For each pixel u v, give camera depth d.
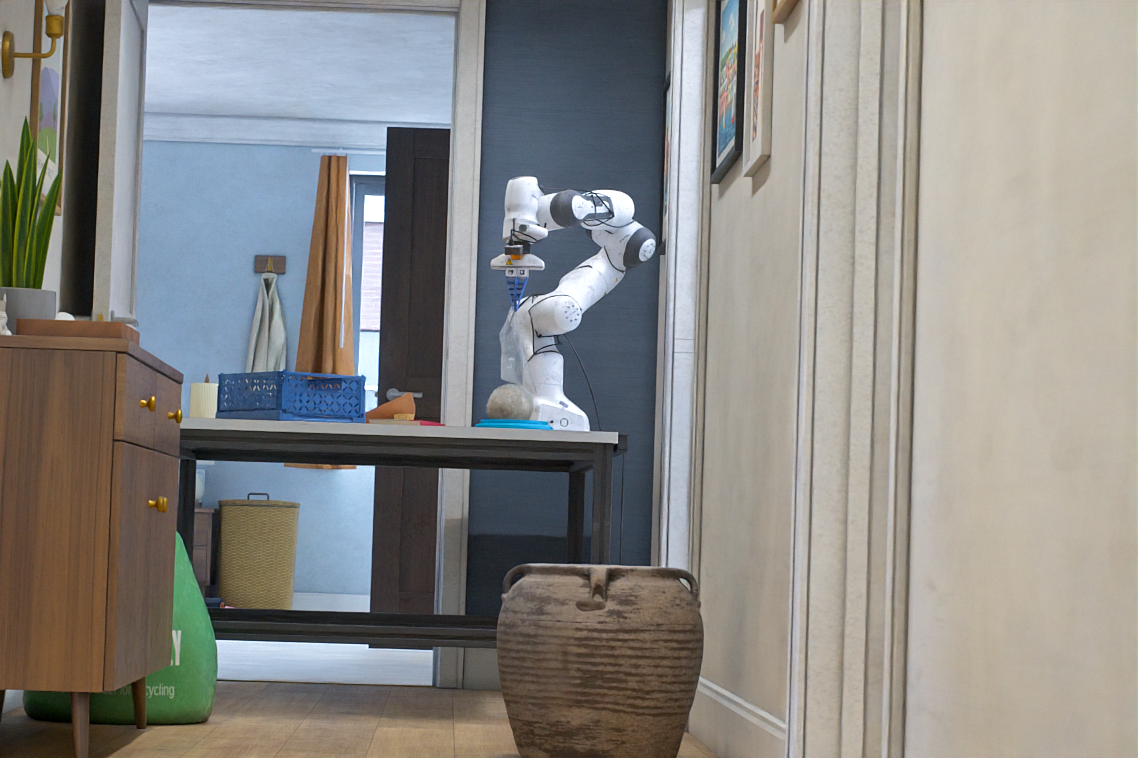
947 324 3.664
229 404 7.692
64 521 5.504
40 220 6.211
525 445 7.374
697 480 7.121
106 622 5.501
